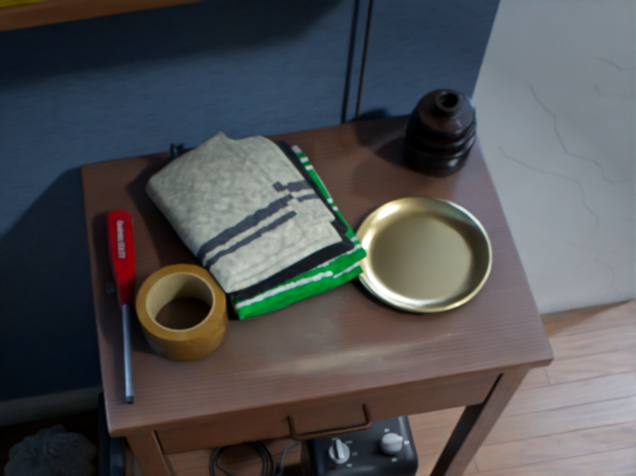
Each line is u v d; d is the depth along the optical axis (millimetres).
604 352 1694
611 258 1599
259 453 1638
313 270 917
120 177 1004
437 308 905
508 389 982
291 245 901
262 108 999
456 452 1182
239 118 1008
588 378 1673
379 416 1000
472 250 943
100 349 916
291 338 912
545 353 893
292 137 1018
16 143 986
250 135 1038
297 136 1018
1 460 1653
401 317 916
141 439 940
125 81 926
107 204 990
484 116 1238
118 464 1215
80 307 1342
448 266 938
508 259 940
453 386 950
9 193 1065
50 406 1635
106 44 876
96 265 957
